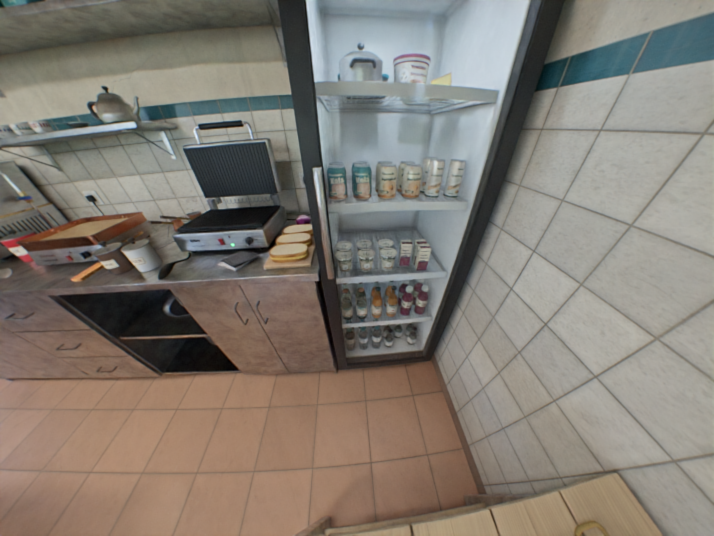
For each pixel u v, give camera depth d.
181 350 1.242
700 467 0.219
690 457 0.229
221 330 0.855
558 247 0.441
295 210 1.170
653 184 0.268
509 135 0.464
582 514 0.267
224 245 0.778
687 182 0.232
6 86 0.649
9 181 0.756
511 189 0.572
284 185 1.073
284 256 0.690
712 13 0.186
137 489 0.750
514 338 0.593
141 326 0.947
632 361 0.305
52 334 0.786
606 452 0.337
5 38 0.511
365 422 1.021
